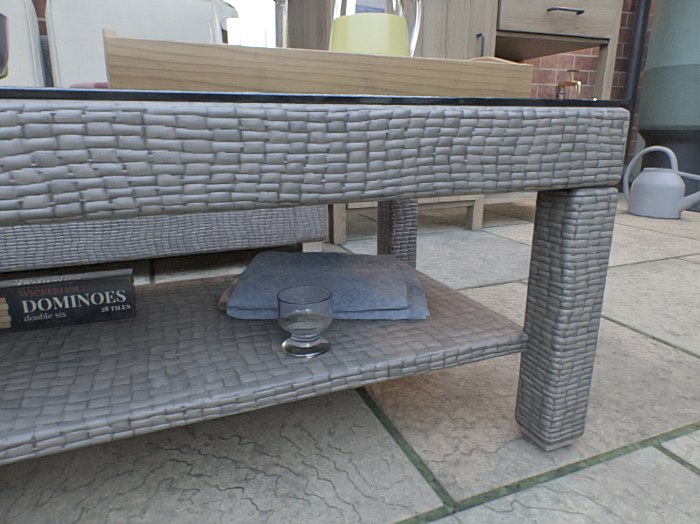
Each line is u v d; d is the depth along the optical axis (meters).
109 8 1.514
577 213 0.509
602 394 0.730
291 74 0.449
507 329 0.606
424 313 0.633
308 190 0.389
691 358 0.843
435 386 0.753
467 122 0.429
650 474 0.562
